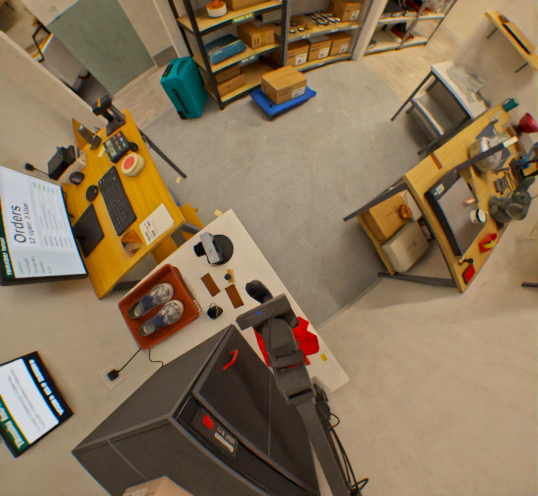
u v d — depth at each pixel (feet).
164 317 2.214
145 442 0.710
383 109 5.216
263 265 2.443
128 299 2.261
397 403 1.567
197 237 2.450
